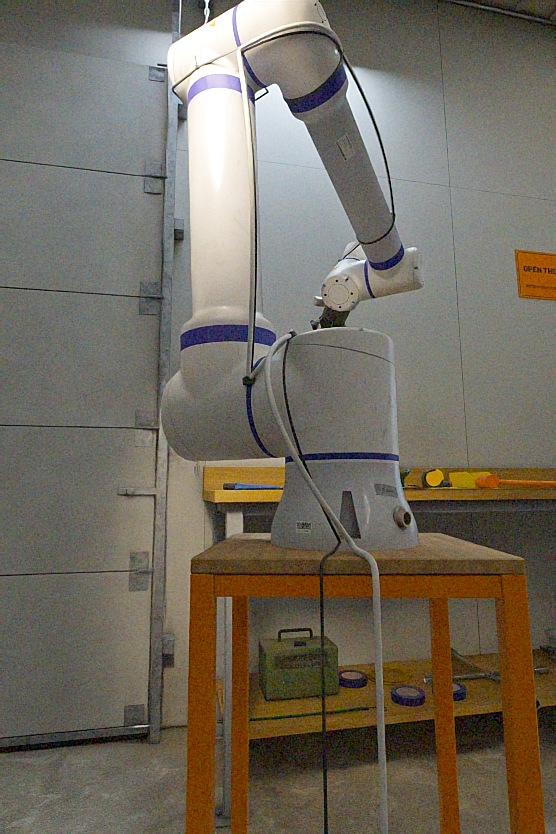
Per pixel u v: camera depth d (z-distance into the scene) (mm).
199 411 728
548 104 2728
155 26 2297
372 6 2578
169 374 1965
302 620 2024
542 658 2034
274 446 697
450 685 762
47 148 2045
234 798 756
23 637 1757
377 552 561
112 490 1895
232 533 1456
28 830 1301
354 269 1215
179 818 1348
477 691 1703
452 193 2502
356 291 1211
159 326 2029
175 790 1477
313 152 2370
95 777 1546
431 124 2541
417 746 1724
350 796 1442
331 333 638
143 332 2012
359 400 623
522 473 2303
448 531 2217
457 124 2575
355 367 629
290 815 1359
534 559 2285
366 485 605
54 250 1987
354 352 632
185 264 2151
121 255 2041
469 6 2718
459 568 504
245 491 1443
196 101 800
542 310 2508
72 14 2220
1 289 1922
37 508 1830
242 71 753
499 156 2601
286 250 2262
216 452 753
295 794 1454
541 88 2736
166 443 1921
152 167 2125
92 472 1889
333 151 914
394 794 1450
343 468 609
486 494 1603
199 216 781
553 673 1865
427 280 2393
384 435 632
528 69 2737
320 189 2347
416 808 1385
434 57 2612
